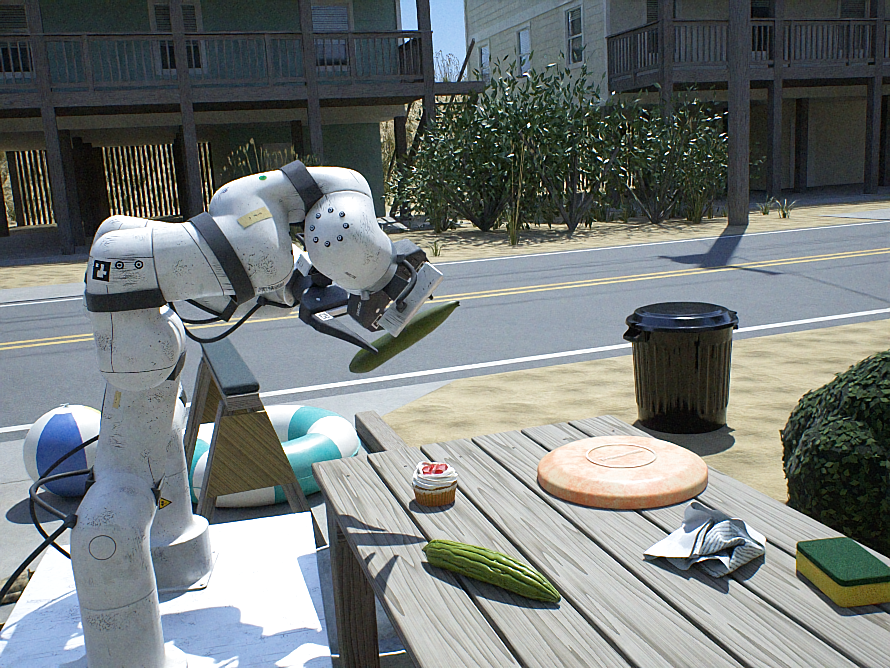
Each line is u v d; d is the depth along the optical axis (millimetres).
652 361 3893
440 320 1169
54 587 1322
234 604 1237
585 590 946
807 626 853
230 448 2329
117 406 985
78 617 1226
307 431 3687
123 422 987
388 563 1038
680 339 3791
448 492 1202
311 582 1290
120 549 881
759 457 3557
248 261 856
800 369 4909
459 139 14567
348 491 1278
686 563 991
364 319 1013
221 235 852
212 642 1139
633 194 15532
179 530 1300
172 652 983
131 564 892
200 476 3256
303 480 3300
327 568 2284
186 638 1153
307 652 1102
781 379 4723
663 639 842
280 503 3357
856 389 2652
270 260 863
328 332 1167
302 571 1327
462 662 823
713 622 867
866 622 851
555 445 1430
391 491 1291
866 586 877
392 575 1007
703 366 3819
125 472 981
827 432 2638
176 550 1278
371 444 3917
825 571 901
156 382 868
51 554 1441
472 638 863
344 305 1230
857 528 2533
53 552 1449
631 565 997
